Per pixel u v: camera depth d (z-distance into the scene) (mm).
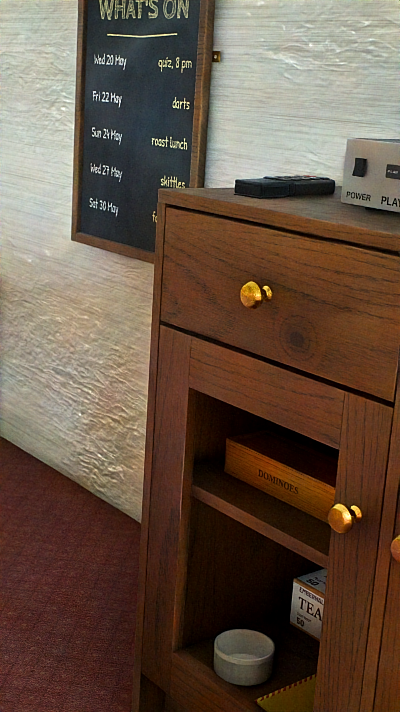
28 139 2482
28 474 2516
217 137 1936
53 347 2502
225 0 1876
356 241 1116
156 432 1449
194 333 1376
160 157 2051
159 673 1510
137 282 2193
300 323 1198
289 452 1447
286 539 1298
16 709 1584
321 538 1291
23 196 2530
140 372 2221
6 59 2521
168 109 2014
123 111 2132
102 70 2175
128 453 2291
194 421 1401
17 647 1755
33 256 2524
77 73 2227
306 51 1734
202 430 1513
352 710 1201
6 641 1771
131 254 2144
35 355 2577
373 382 1119
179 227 1356
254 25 1823
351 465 1159
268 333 1243
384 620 1146
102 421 2361
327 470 1387
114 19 2121
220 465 1517
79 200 2291
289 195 1377
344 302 1139
